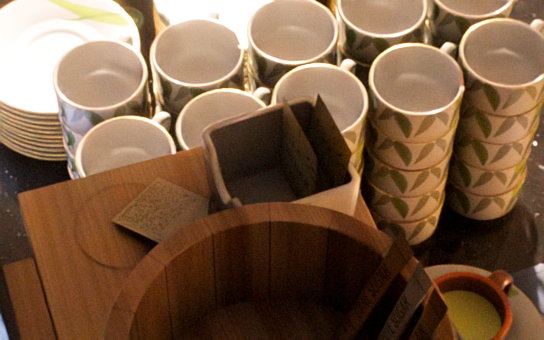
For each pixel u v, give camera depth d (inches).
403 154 49.72
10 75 55.86
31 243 33.43
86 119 48.35
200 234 28.41
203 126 49.19
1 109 55.17
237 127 32.91
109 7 57.96
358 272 29.20
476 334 50.06
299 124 33.76
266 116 33.03
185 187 34.48
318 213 28.76
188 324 30.42
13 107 54.49
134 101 48.45
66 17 57.95
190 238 28.34
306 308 30.82
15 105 54.52
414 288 27.25
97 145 47.90
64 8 58.12
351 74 49.03
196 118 48.78
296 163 32.76
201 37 51.25
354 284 29.63
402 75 50.76
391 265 27.84
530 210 56.06
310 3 51.31
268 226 28.80
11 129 56.07
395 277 27.91
